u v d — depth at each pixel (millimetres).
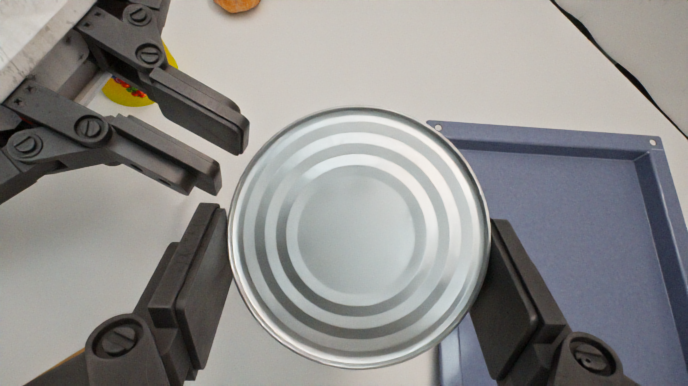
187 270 89
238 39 421
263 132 386
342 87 413
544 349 88
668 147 427
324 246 115
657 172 390
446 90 425
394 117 115
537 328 87
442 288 112
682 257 360
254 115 392
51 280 322
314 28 436
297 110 398
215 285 107
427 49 441
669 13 393
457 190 113
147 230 343
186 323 86
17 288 317
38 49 130
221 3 408
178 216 350
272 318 115
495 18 467
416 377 323
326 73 417
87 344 75
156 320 83
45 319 311
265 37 425
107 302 320
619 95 445
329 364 110
